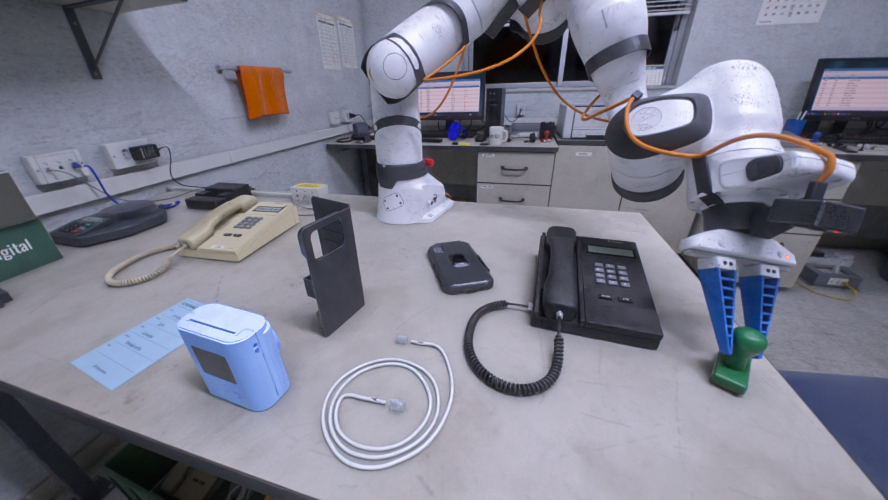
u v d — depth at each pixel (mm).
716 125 354
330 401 329
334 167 2135
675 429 289
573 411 310
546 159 1687
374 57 558
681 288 488
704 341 387
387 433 296
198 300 499
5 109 742
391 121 679
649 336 369
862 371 1184
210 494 870
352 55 2213
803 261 1562
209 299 501
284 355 389
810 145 277
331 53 1977
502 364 366
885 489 466
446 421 305
